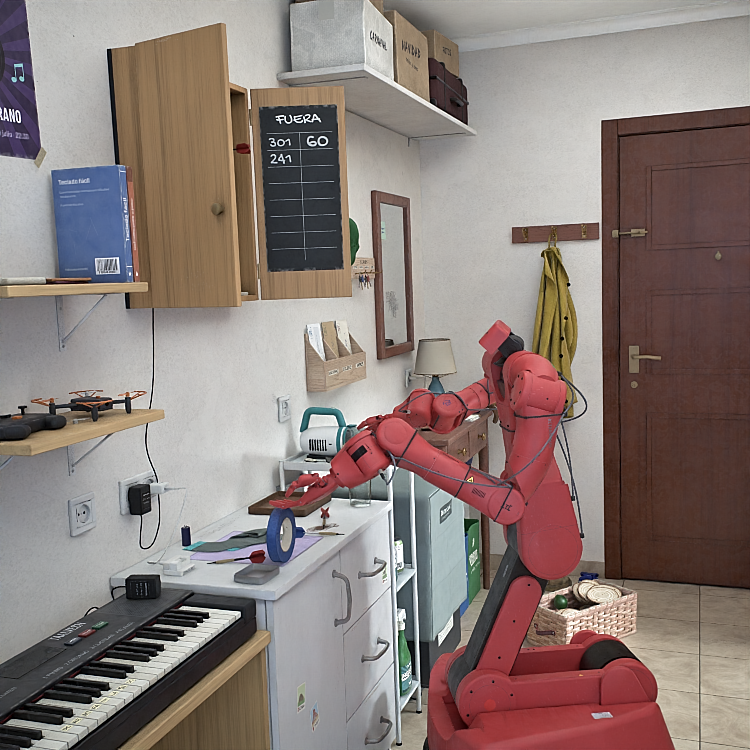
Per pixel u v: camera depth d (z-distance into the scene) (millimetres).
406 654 2962
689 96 3969
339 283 2619
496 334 2230
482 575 4438
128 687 1543
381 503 2679
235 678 1968
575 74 4113
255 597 1974
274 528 2092
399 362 4113
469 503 2076
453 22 3972
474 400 2652
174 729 2037
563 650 2465
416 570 3017
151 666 1623
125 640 1720
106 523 2090
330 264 2612
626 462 4244
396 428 2075
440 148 4357
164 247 2067
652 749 2248
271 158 2576
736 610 3890
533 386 2023
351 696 2421
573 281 4224
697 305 4059
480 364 4418
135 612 1846
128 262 1858
